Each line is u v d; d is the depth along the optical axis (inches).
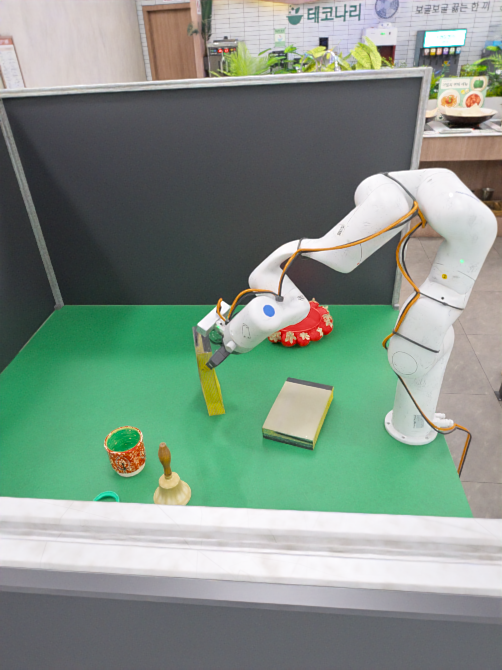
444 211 30.92
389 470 41.53
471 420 92.92
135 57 270.54
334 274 64.03
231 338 37.91
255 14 264.66
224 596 4.14
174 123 55.21
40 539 4.91
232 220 61.12
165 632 4.48
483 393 99.39
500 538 4.46
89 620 4.48
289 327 61.79
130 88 52.84
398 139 53.97
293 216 60.09
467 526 4.59
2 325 57.11
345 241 33.19
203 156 56.99
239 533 4.70
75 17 201.31
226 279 65.94
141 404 50.75
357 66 168.69
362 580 4.19
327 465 42.38
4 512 5.01
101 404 51.09
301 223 60.50
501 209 167.34
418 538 4.53
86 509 4.99
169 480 38.88
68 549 4.60
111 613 4.36
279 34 268.47
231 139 55.62
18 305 60.40
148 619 4.36
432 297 33.66
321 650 4.39
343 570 4.28
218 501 39.73
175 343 60.44
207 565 4.39
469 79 166.59
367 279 64.00
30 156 58.87
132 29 264.99
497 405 96.10
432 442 44.02
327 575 4.25
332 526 4.67
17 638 4.86
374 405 48.70
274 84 52.02
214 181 58.54
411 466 41.78
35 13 172.28
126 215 62.05
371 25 260.92
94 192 60.71
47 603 4.37
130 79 263.96
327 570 4.29
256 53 275.16
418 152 53.81
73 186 60.51
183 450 44.82
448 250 33.66
